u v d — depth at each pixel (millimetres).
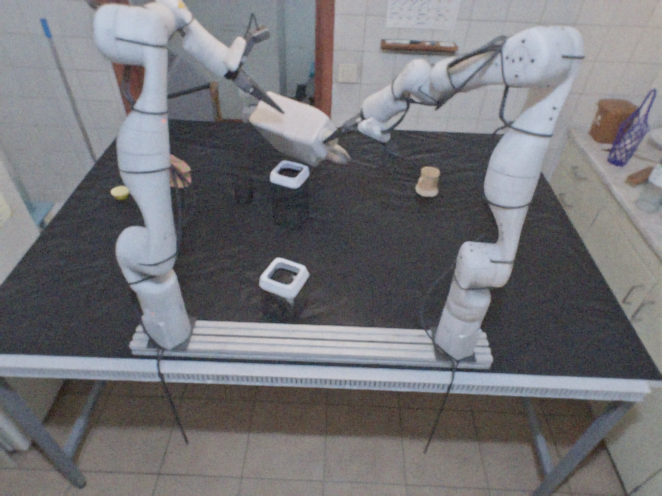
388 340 1180
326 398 2090
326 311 1297
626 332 1280
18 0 1966
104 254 1438
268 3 3329
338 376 1146
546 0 1906
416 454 1915
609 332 1278
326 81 2152
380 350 1165
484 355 1157
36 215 2210
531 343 1240
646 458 1659
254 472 1838
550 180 2477
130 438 1923
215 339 1164
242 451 1898
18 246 1703
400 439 1960
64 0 1961
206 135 2022
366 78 2144
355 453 1908
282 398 2082
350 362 1167
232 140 1998
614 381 1165
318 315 1285
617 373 1179
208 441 1924
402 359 1153
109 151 1893
